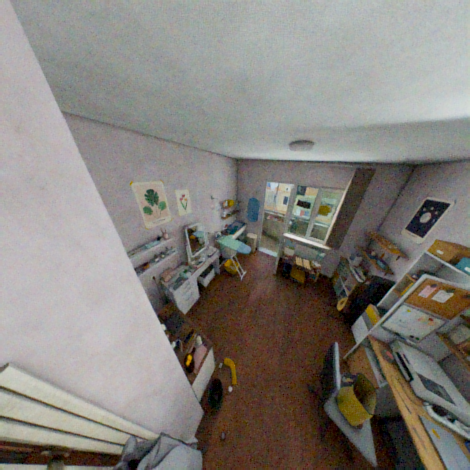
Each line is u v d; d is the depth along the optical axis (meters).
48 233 0.229
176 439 0.589
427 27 0.270
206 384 1.444
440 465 0.817
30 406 0.240
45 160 0.211
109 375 0.378
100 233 0.296
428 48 0.311
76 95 0.674
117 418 0.420
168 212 1.911
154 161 1.575
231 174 3.468
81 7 0.283
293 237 3.481
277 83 0.483
